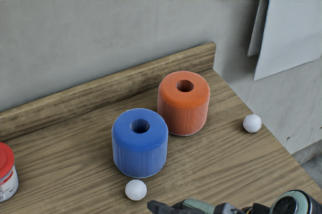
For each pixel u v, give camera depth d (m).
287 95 1.630
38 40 0.958
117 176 0.999
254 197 0.974
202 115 1.051
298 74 1.573
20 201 0.943
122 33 1.062
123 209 0.943
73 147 1.048
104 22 1.015
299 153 2.033
